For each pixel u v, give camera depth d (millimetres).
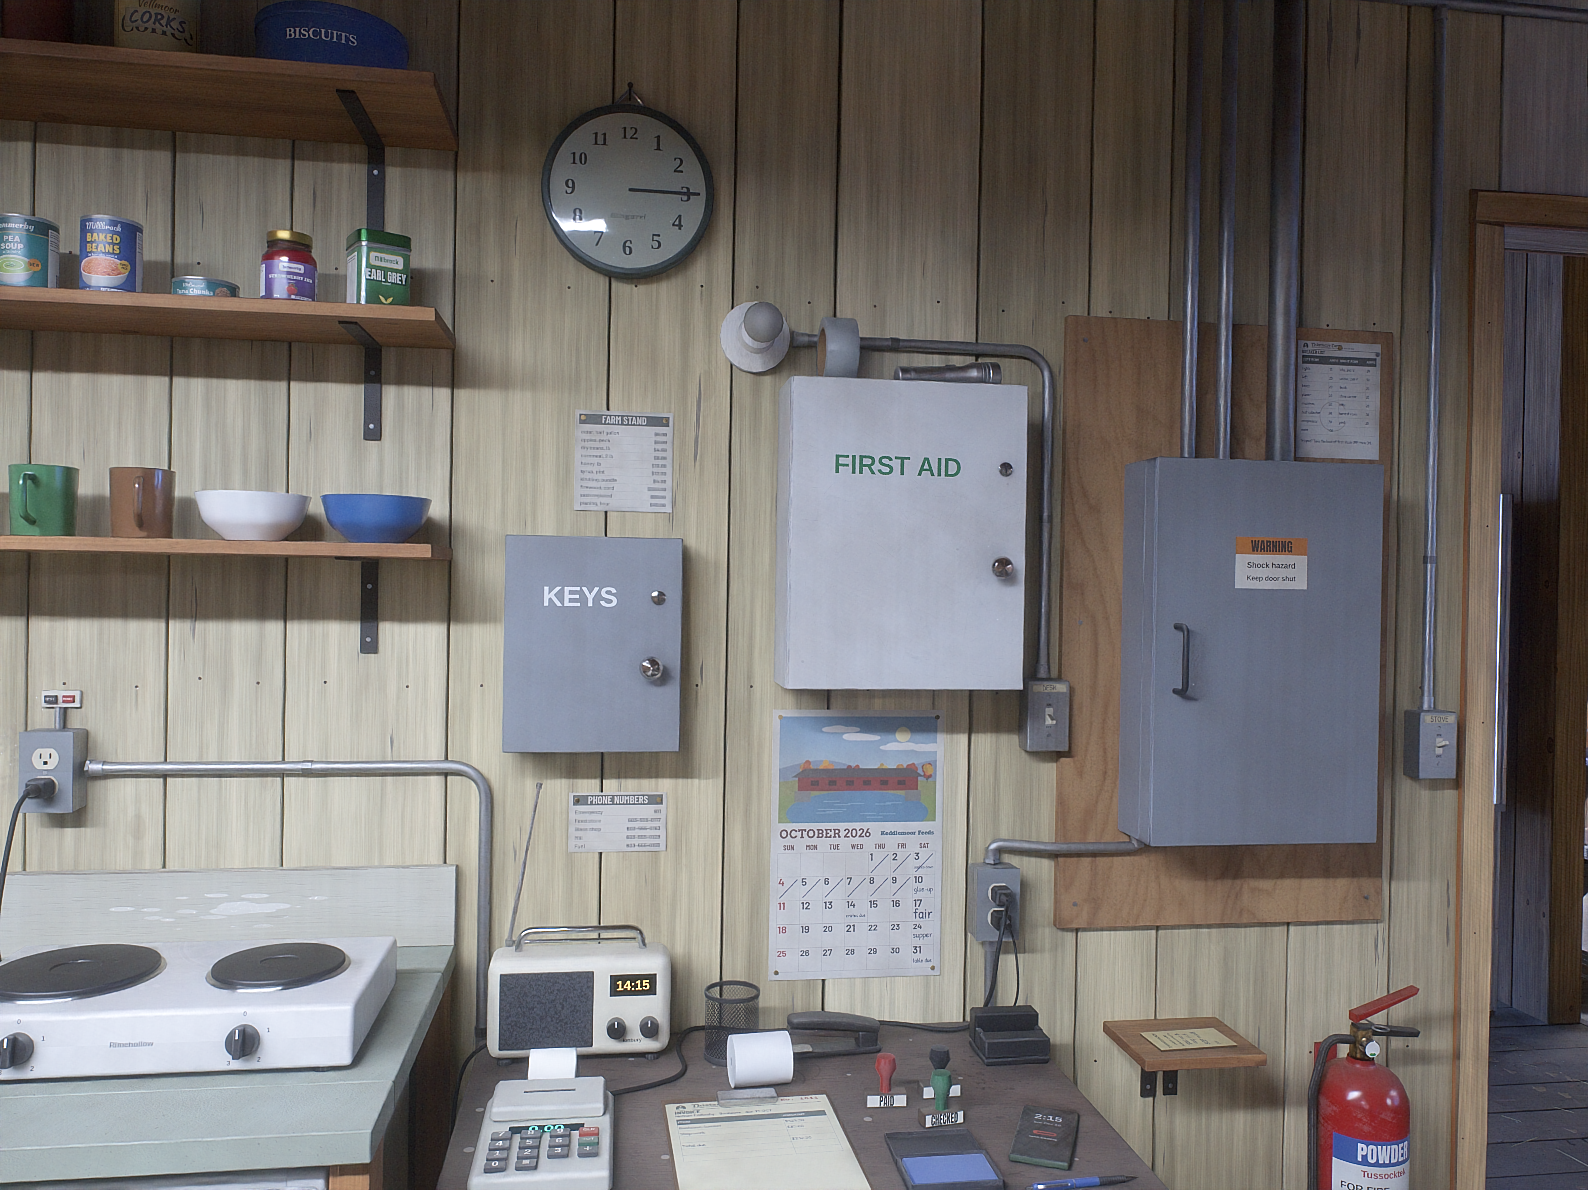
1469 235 2032
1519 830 4138
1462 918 2023
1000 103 1905
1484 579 2024
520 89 1793
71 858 1707
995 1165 1377
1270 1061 1990
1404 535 2019
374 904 1749
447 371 1780
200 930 1713
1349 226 1999
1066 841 1913
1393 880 2022
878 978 1887
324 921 1739
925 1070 1683
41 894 1681
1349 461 1982
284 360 1745
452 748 1786
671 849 1836
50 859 1703
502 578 1795
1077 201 1926
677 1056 1717
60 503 1577
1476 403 2019
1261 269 1975
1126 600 1903
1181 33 1951
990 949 1891
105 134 1706
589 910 1818
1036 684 1874
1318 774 1842
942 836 1901
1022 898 1922
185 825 1730
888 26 1877
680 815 1838
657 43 1823
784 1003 1865
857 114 1871
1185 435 1885
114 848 1716
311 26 1535
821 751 1868
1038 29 1914
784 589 1751
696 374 1836
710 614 1842
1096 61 1930
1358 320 2003
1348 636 1848
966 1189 1338
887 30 1877
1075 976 1951
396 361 1769
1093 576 1916
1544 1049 3775
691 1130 1477
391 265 1642
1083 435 1911
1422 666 2012
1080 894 1917
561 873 1811
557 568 1716
